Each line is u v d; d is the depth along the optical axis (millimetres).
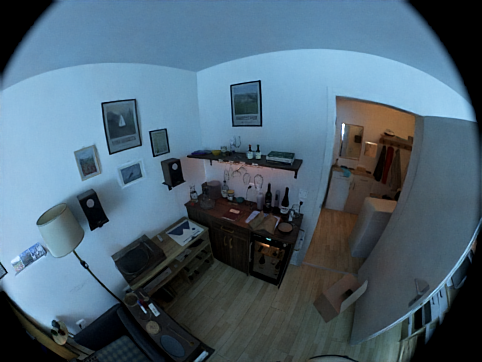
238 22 570
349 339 597
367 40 396
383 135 1759
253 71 1174
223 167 1820
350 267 1460
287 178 1419
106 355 305
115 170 1014
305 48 824
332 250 1830
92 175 835
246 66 1184
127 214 1164
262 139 1415
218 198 1855
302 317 1047
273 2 355
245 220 1421
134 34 485
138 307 694
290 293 1363
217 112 1570
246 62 1164
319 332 823
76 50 319
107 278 952
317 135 1113
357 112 2063
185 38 707
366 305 739
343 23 355
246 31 678
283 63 1002
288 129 1237
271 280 1469
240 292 1462
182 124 1540
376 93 671
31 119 298
